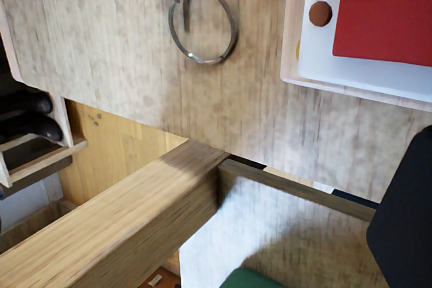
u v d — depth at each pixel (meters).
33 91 1.858
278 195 0.239
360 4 0.090
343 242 0.225
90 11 0.211
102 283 0.190
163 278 1.860
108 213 0.212
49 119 1.852
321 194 0.232
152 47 0.195
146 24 0.190
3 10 0.262
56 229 0.200
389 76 0.100
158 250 0.226
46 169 2.001
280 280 0.270
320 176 0.168
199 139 0.202
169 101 0.204
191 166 0.258
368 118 0.145
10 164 1.914
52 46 0.245
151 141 1.660
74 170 2.177
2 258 0.181
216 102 0.185
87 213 0.212
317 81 0.133
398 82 0.099
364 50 0.094
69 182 2.276
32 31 0.252
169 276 1.871
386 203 0.074
